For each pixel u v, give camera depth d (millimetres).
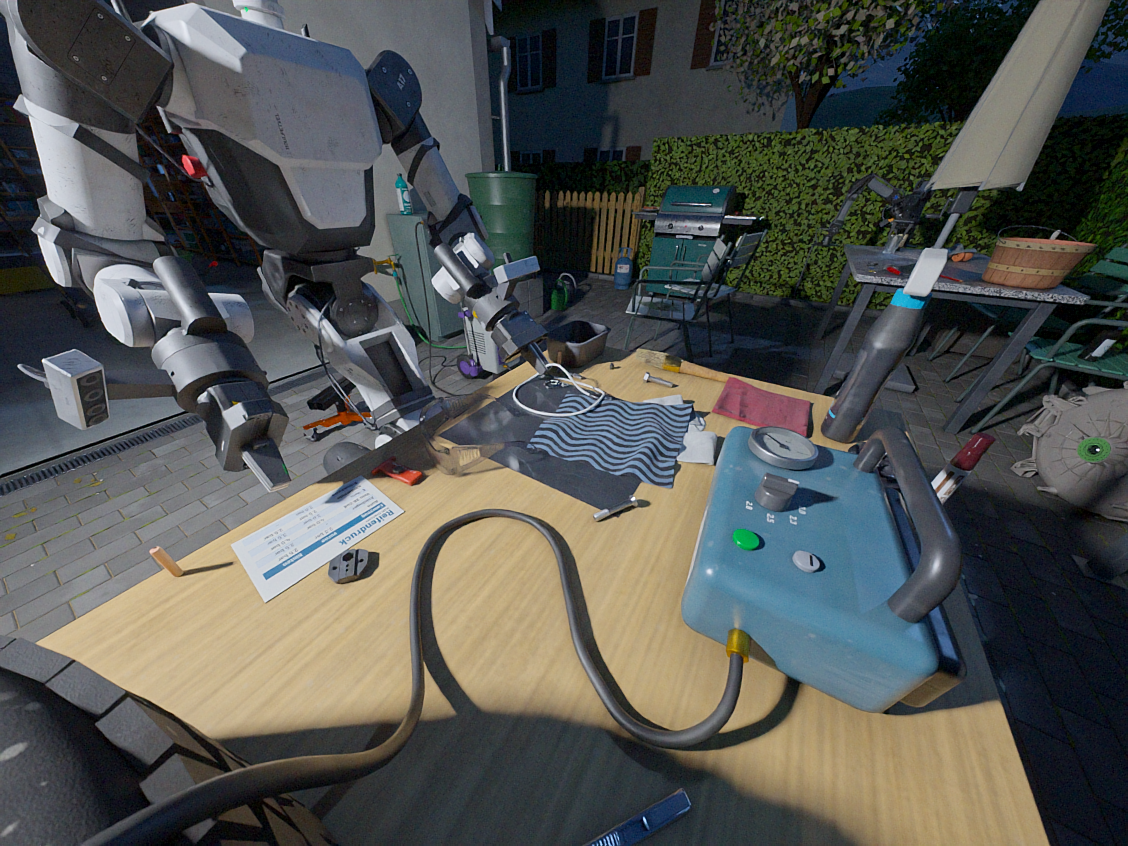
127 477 1581
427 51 2516
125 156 484
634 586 354
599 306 3965
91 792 104
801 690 281
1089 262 2610
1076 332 2075
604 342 828
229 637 310
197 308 399
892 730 261
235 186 583
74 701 129
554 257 5503
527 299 3368
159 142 5205
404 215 2554
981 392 1795
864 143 3297
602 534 407
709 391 699
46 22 379
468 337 2197
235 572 362
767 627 260
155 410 2051
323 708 269
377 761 177
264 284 796
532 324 706
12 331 3127
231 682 282
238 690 277
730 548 280
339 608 333
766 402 656
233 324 467
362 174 656
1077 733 859
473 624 322
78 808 100
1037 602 1136
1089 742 845
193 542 1297
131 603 334
